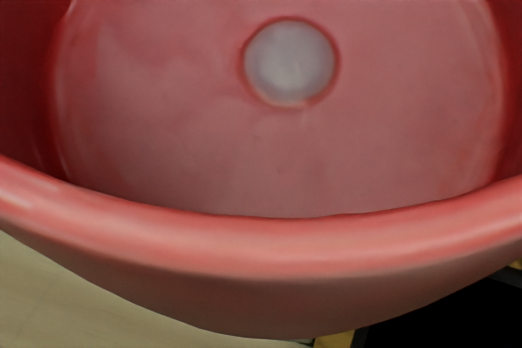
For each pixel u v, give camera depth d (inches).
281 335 6.39
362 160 7.60
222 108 7.71
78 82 7.83
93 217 3.86
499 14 7.84
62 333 13.10
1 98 7.05
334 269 3.82
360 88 7.73
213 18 7.92
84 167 7.64
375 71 7.77
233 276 3.86
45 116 7.70
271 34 7.77
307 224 3.85
